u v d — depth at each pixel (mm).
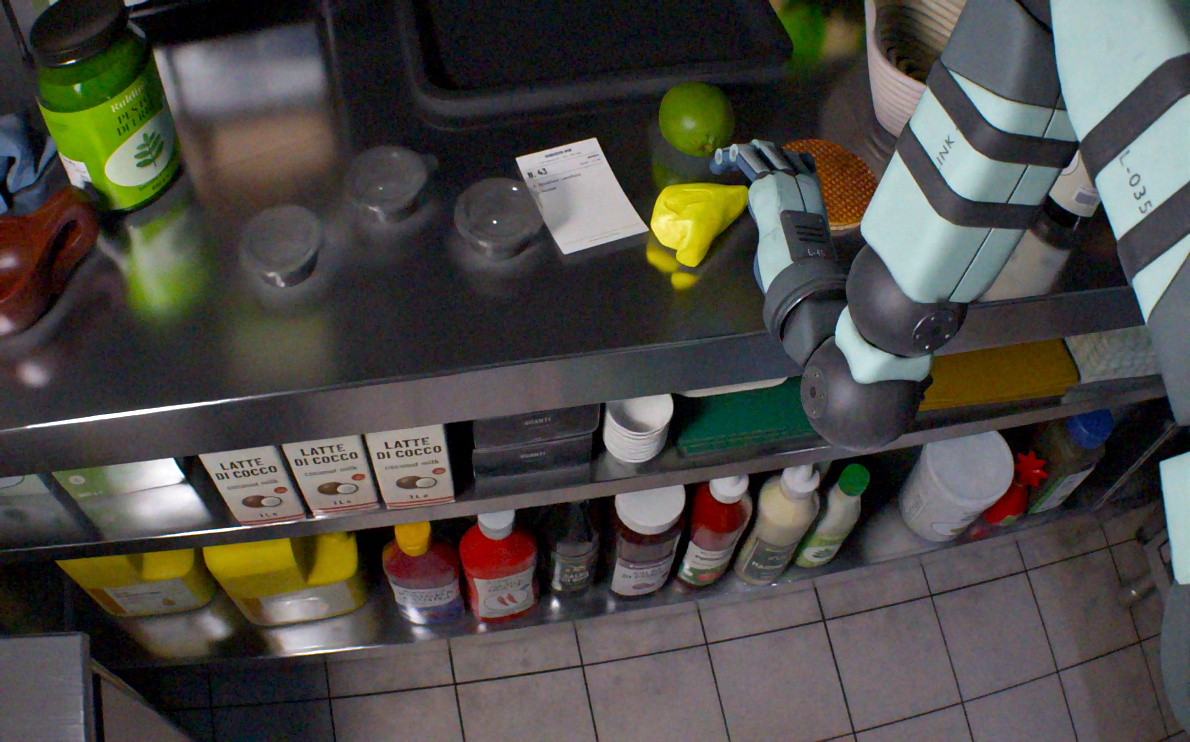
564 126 872
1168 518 320
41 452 711
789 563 1398
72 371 710
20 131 793
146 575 1175
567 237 801
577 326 761
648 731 1491
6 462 713
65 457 725
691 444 1036
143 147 747
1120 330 1025
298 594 1214
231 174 823
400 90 887
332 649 1286
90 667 749
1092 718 1516
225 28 929
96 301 745
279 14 943
